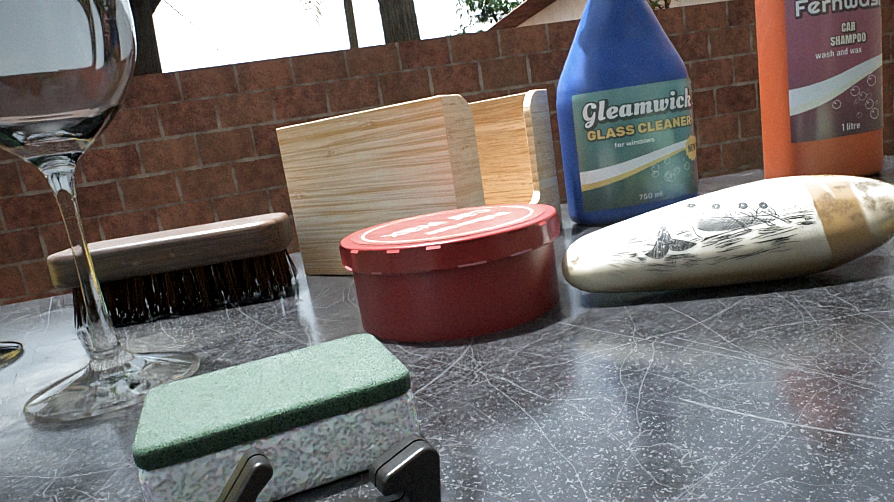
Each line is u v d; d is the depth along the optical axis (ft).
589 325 0.830
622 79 1.466
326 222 1.414
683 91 1.513
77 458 0.662
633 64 1.471
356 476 0.538
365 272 0.883
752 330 0.725
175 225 11.866
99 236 11.627
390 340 0.898
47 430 0.755
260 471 0.353
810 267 0.852
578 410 0.595
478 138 1.660
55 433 0.742
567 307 0.923
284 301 1.254
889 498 0.406
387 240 0.903
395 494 0.421
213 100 11.644
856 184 0.865
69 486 0.601
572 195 1.567
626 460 0.498
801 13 1.542
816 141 1.600
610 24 1.468
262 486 0.355
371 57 12.091
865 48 1.574
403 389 0.545
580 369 0.691
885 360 0.598
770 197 0.865
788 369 0.612
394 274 0.850
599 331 0.801
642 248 0.878
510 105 1.584
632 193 1.514
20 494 0.600
